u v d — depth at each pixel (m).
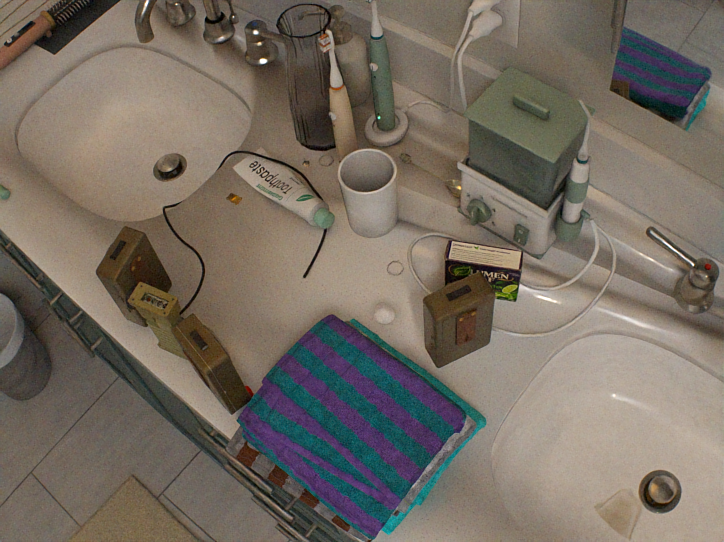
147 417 1.834
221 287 0.970
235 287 0.968
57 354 1.946
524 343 0.895
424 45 1.029
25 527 1.692
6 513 1.713
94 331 1.362
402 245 0.980
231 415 0.877
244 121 1.239
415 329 0.917
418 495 0.788
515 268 0.865
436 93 1.091
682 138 0.859
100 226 1.039
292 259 0.983
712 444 0.960
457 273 0.897
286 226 1.011
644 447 0.980
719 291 0.906
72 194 1.282
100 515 1.693
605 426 1.000
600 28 0.825
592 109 0.827
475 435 0.841
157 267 0.928
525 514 0.940
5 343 1.914
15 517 1.707
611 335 0.933
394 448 0.779
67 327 1.238
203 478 1.742
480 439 0.838
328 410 0.808
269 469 0.832
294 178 1.036
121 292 0.871
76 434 1.820
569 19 0.848
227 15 1.256
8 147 1.144
